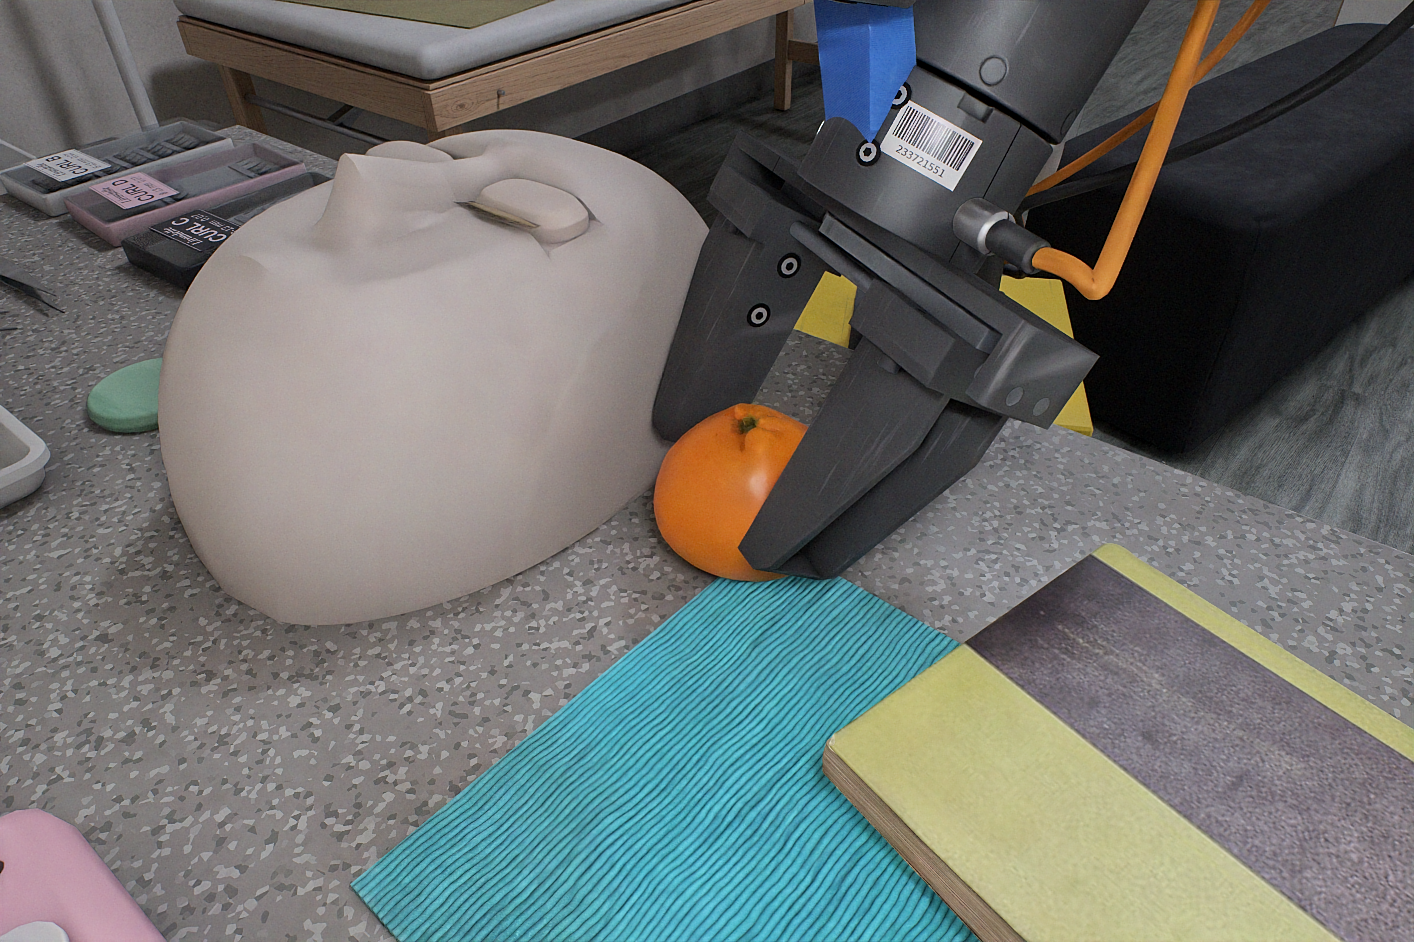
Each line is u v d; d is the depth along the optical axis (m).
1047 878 0.187
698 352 0.304
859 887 0.222
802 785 0.243
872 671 0.272
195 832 0.240
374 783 0.250
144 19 1.691
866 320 0.232
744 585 0.300
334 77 1.421
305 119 1.615
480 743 0.259
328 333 0.261
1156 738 0.212
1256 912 0.181
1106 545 0.260
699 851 0.230
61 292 0.473
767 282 0.292
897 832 0.202
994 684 0.224
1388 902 0.182
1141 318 1.521
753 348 0.305
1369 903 0.182
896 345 0.223
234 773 0.253
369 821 0.241
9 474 0.332
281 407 0.260
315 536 0.275
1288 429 1.668
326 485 0.268
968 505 0.334
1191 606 0.242
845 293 0.591
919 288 0.230
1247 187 1.387
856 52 0.222
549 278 0.290
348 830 0.239
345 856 0.234
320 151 2.048
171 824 0.242
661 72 2.788
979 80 0.220
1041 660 0.229
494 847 0.231
